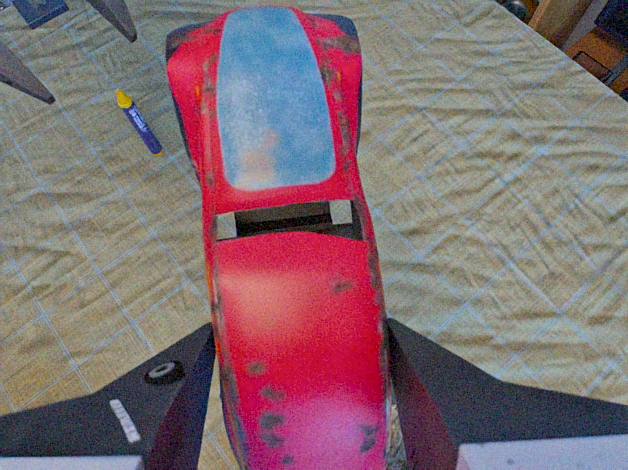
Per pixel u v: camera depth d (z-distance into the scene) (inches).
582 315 18.16
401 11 24.27
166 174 20.64
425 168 20.69
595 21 36.04
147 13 24.33
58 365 17.53
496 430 2.91
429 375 3.65
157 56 23.20
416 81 22.52
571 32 45.22
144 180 20.53
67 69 22.94
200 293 18.58
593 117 21.71
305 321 4.08
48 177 20.62
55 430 2.88
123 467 2.52
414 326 18.05
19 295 18.57
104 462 2.55
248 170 4.58
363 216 4.49
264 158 4.59
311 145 4.68
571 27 43.60
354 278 4.17
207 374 4.48
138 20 24.14
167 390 3.43
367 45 23.39
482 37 23.58
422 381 3.55
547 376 17.30
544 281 18.70
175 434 3.30
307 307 4.08
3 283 18.76
